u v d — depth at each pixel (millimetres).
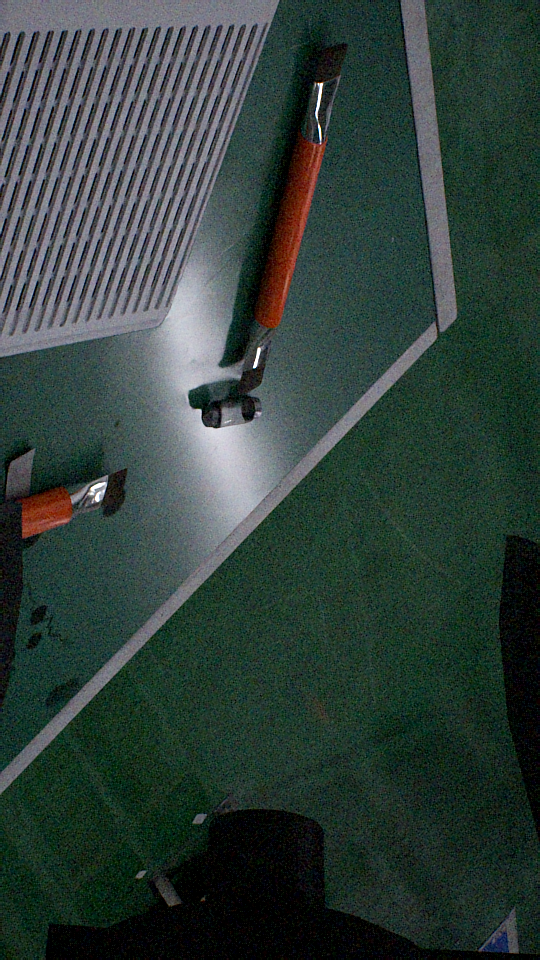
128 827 2823
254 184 666
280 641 2829
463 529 3063
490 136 2444
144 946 143
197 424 726
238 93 578
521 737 231
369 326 775
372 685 3157
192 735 2801
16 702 747
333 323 754
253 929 143
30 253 552
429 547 3011
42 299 567
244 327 712
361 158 703
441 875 3962
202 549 782
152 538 750
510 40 2348
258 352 713
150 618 784
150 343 675
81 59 523
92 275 578
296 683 2948
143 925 146
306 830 152
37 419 654
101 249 574
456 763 3646
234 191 660
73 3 506
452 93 2324
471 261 2592
